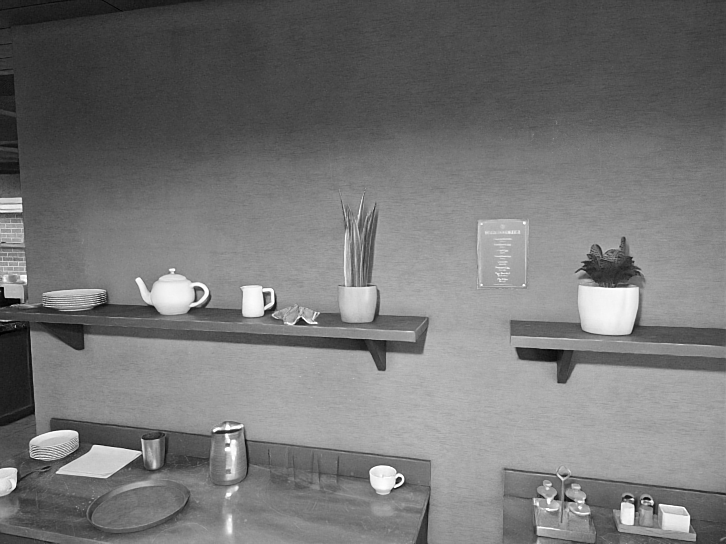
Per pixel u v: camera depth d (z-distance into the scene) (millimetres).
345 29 1628
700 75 1389
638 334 1352
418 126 1595
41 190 1988
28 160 1992
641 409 1500
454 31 1543
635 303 1327
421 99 1586
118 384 1973
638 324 1482
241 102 1741
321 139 1680
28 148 1987
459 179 1577
